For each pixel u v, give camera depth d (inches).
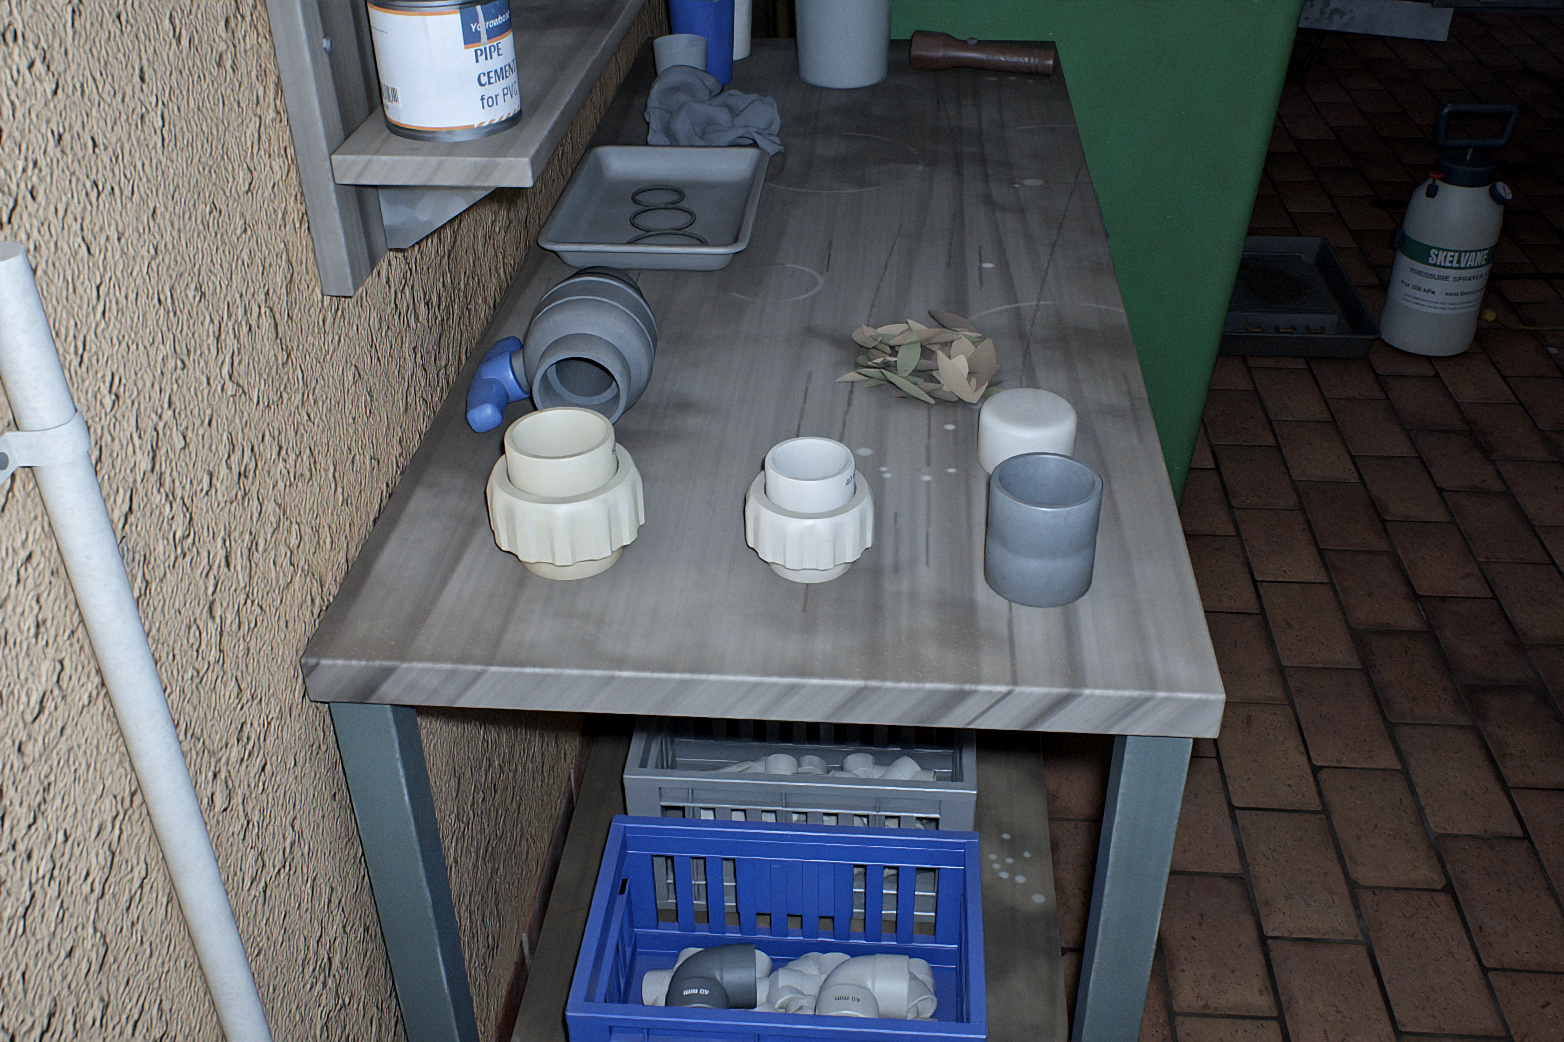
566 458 31.73
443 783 42.27
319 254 31.61
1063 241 49.28
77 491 21.53
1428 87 171.00
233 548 28.31
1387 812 73.85
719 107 56.41
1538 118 161.39
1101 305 45.13
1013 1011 49.74
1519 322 119.65
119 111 23.70
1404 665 83.48
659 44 69.23
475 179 30.42
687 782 49.70
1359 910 68.71
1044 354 42.45
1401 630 86.26
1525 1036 62.75
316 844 32.94
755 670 30.68
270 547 29.99
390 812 33.96
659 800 50.30
